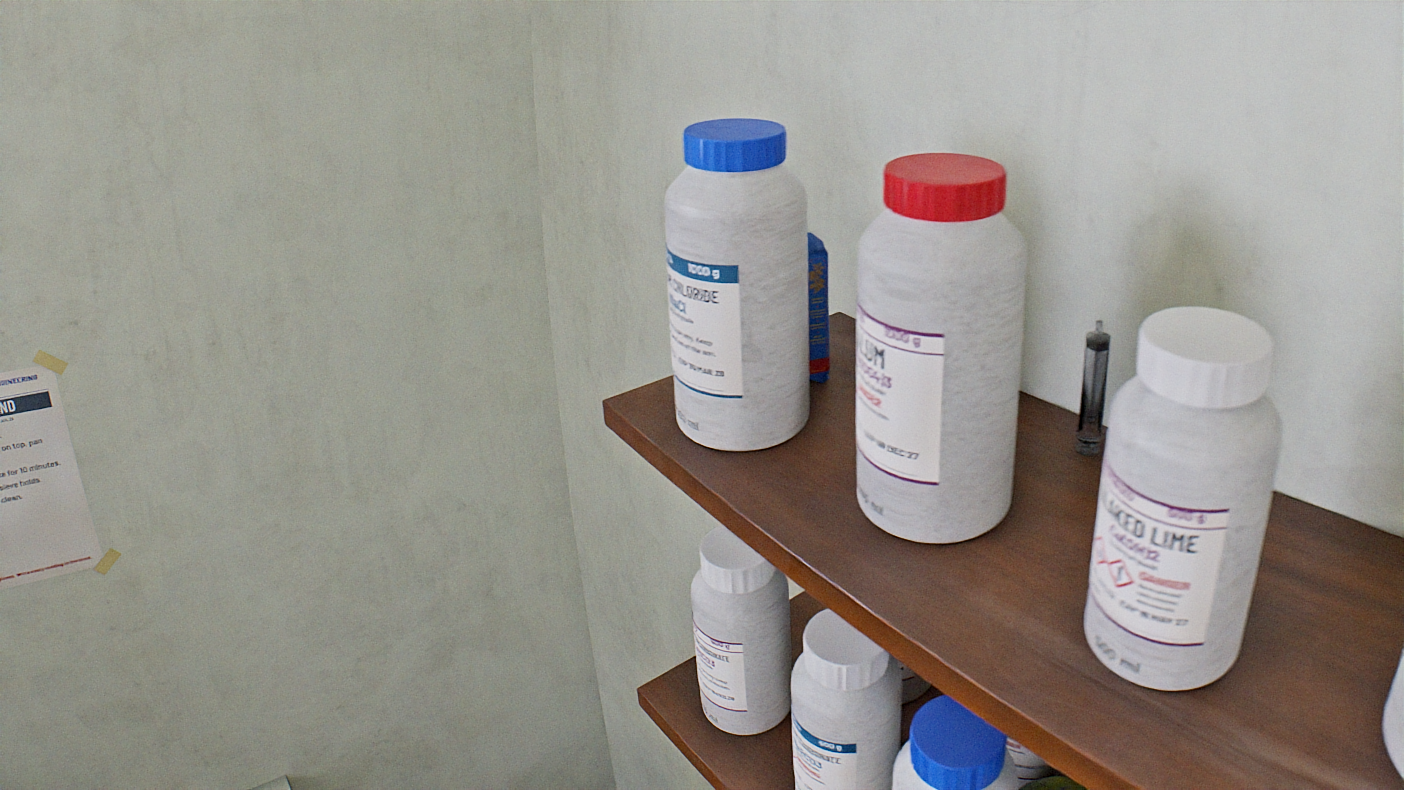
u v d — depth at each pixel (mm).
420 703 1169
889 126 729
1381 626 371
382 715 1122
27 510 782
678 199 549
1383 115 446
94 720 815
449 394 1203
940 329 444
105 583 845
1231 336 357
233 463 975
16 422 779
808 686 520
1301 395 488
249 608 983
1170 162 545
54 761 768
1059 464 543
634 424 586
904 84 712
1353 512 464
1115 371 585
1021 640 387
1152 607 343
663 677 670
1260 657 362
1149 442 343
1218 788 291
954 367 446
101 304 858
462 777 1220
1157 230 555
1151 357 355
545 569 1333
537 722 1328
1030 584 429
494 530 1263
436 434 1189
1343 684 337
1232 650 351
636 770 1357
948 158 502
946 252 446
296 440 1038
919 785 438
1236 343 350
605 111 1102
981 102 655
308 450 1051
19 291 788
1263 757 303
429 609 1183
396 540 1145
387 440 1134
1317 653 359
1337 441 471
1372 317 455
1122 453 356
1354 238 461
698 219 536
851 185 769
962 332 444
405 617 1154
